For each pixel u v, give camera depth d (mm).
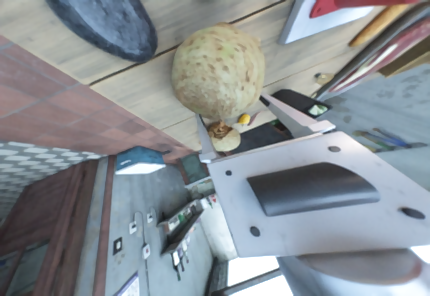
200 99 108
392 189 54
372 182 58
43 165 1031
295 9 128
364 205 55
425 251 1507
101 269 700
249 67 83
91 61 109
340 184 52
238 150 2019
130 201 1162
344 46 228
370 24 194
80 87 584
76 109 679
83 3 67
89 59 107
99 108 727
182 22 107
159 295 883
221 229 1975
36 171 1072
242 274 1622
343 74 317
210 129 316
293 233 58
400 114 1017
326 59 246
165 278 997
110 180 1103
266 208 57
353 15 156
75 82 557
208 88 93
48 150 890
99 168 1193
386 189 55
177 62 93
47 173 1167
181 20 106
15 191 1254
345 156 67
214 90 94
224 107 111
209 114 140
